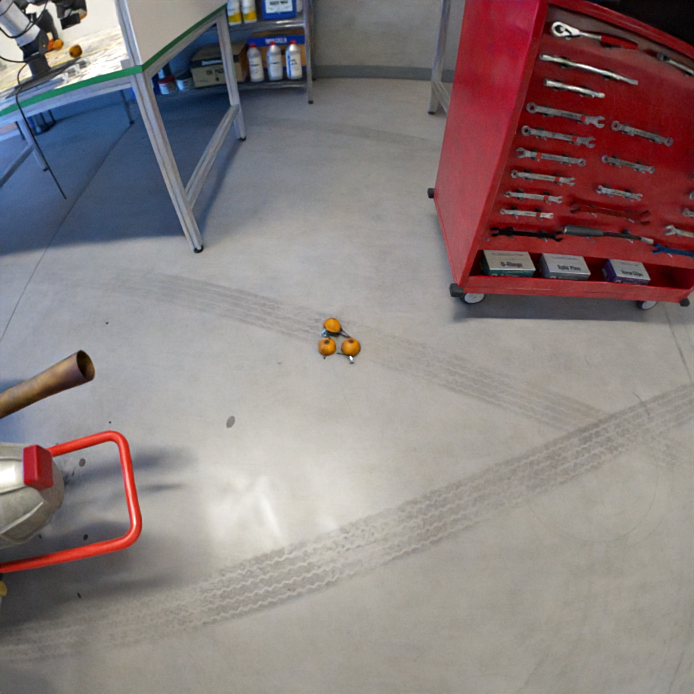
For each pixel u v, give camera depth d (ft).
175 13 2.855
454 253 3.761
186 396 3.650
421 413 3.571
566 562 2.811
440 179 4.143
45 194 5.690
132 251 4.731
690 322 4.166
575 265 3.614
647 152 2.454
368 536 3.003
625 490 3.106
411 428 3.495
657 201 2.792
